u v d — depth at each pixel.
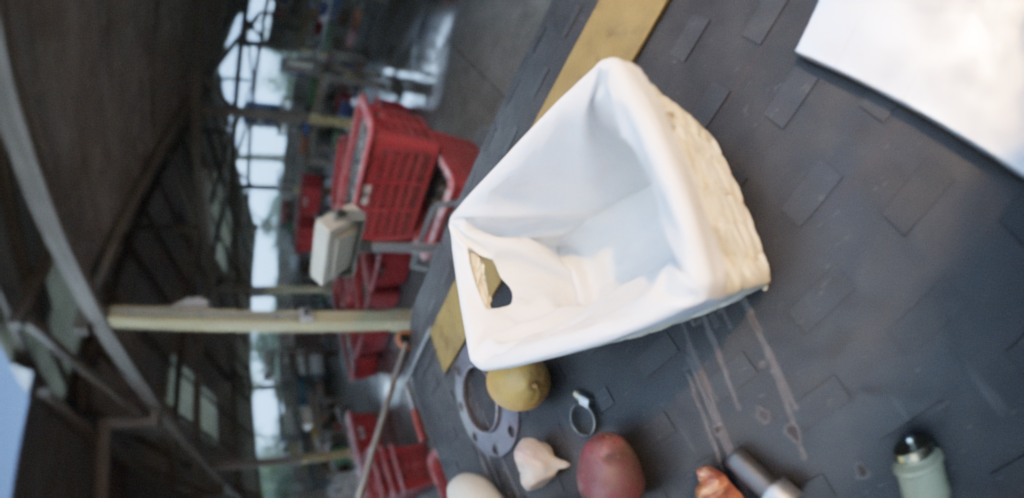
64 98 0.956
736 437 0.250
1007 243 0.098
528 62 0.563
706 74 0.280
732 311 0.266
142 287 3.621
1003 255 0.100
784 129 0.226
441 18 2.752
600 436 0.329
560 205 0.330
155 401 1.944
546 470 0.406
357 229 1.187
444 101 2.575
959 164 0.121
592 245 0.383
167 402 3.649
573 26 0.428
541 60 0.509
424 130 1.525
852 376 0.179
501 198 0.324
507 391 0.414
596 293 0.375
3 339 0.987
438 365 0.744
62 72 0.891
